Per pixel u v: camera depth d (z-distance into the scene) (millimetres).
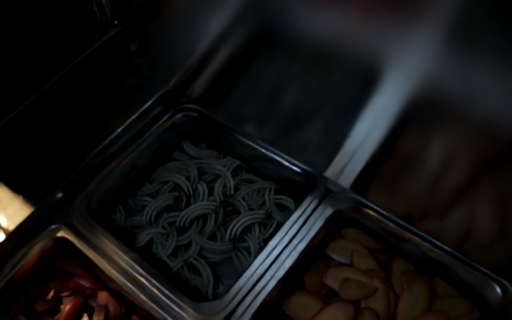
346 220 367
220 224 388
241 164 421
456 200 256
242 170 422
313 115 291
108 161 405
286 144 349
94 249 349
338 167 323
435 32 176
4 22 381
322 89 262
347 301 327
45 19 417
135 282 330
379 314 323
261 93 313
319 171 348
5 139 404
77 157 383
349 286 334
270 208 391
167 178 419
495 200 231
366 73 226
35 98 413
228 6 257
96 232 358
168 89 427
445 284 332
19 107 402
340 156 309
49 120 440
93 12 444
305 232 345
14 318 342
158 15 319
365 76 228
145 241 381
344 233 362
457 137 216
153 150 422
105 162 402
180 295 322
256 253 366
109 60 470
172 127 431
